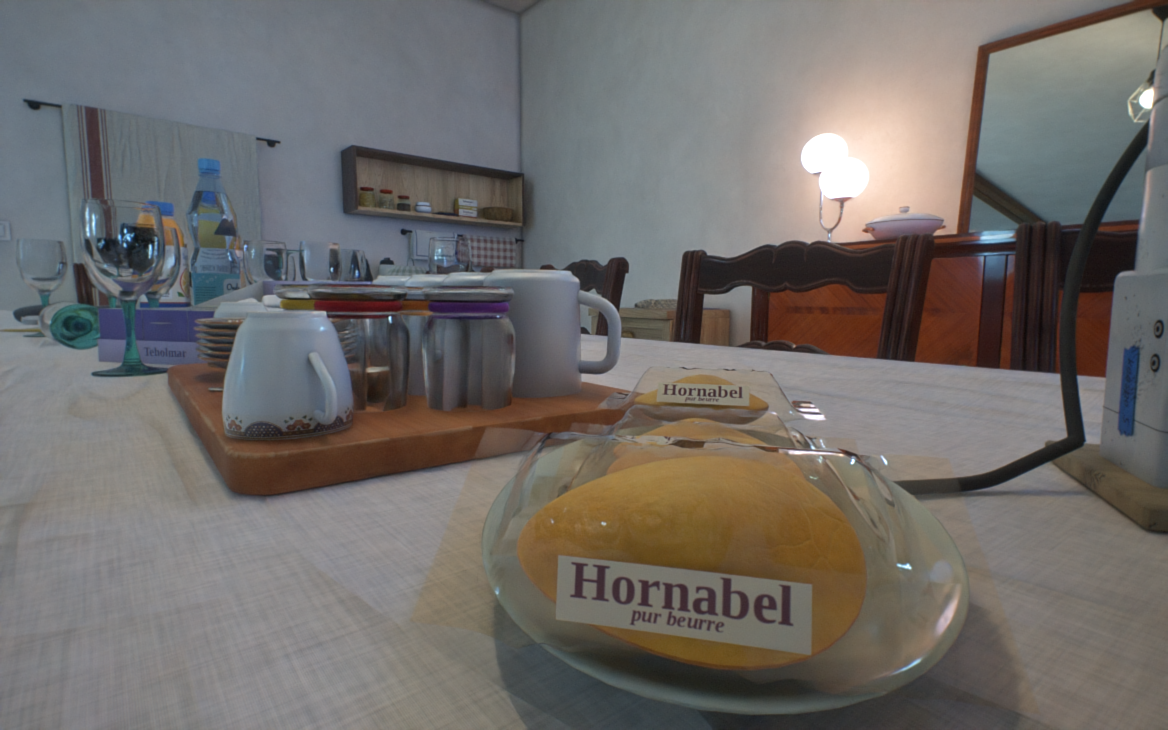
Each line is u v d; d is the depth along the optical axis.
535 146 4.053
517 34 4.119
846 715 0.139
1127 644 0.171
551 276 0.434
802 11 2.506
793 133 2.556
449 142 3.873
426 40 3.740
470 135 3.959
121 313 0.811
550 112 3.900
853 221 2.370
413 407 0.393
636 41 3.259
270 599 0.190
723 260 1.188
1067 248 0.775
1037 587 0.203
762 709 0.110
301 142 3.354
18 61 2.678
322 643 0.166
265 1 3.213
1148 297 0.285
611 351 0.452
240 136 3.111
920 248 0.913
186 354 0.788
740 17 2.740
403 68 3.666
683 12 2.996
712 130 2.886
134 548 0.228
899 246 0.935
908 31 2.194
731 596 0.110
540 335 0.432
